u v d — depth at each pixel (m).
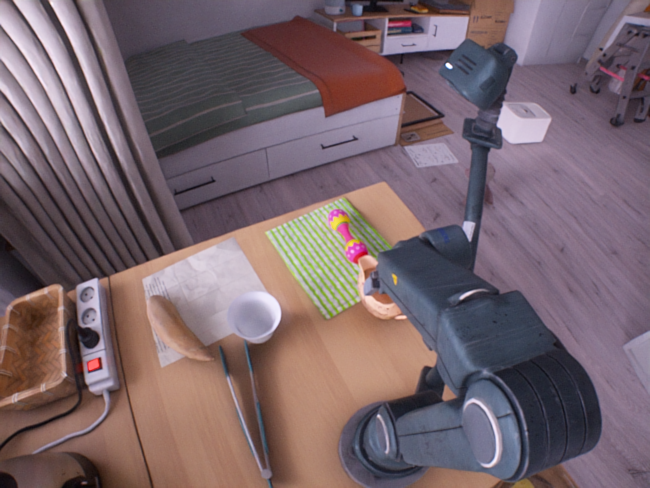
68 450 0.466
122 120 0.910
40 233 0.939
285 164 1.963
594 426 0.124
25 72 0.647
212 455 0.491
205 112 1.506
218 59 1.962
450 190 1.996
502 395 0.138
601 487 0.987
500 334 0.175
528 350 0.163
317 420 0.540
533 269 1.642
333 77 1.728
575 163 2.255
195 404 0.547
